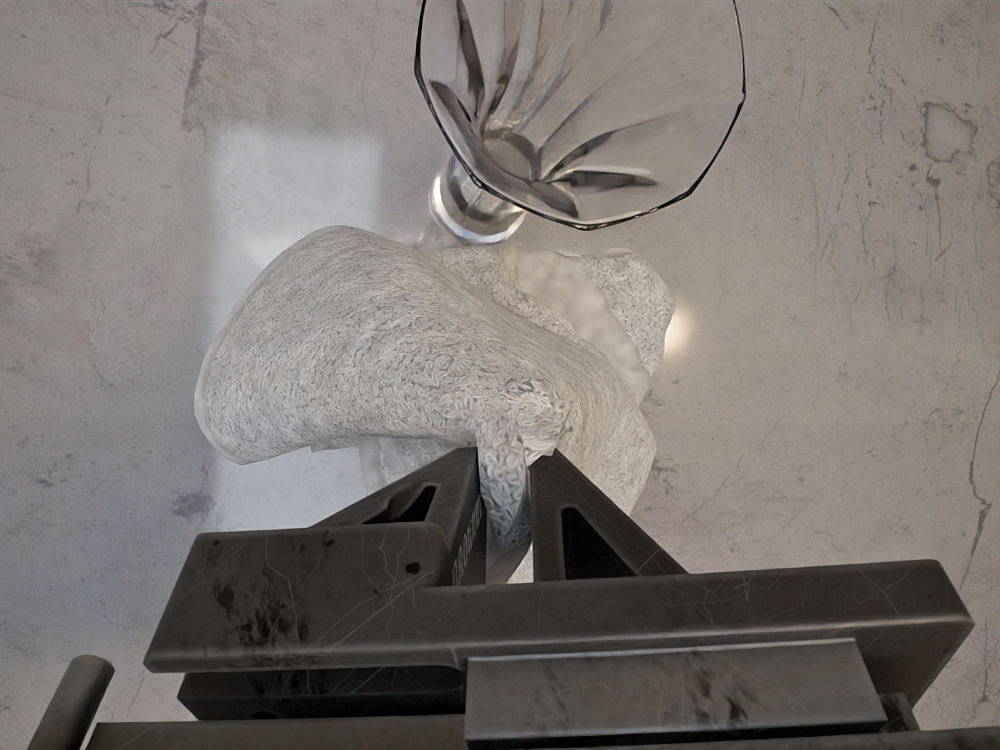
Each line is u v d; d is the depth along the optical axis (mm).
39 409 315
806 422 390
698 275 371
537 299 314
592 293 339
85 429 320
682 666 65
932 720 423
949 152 395
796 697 61
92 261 315
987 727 55
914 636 65
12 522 317
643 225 364
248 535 79
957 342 406
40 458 317
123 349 320
